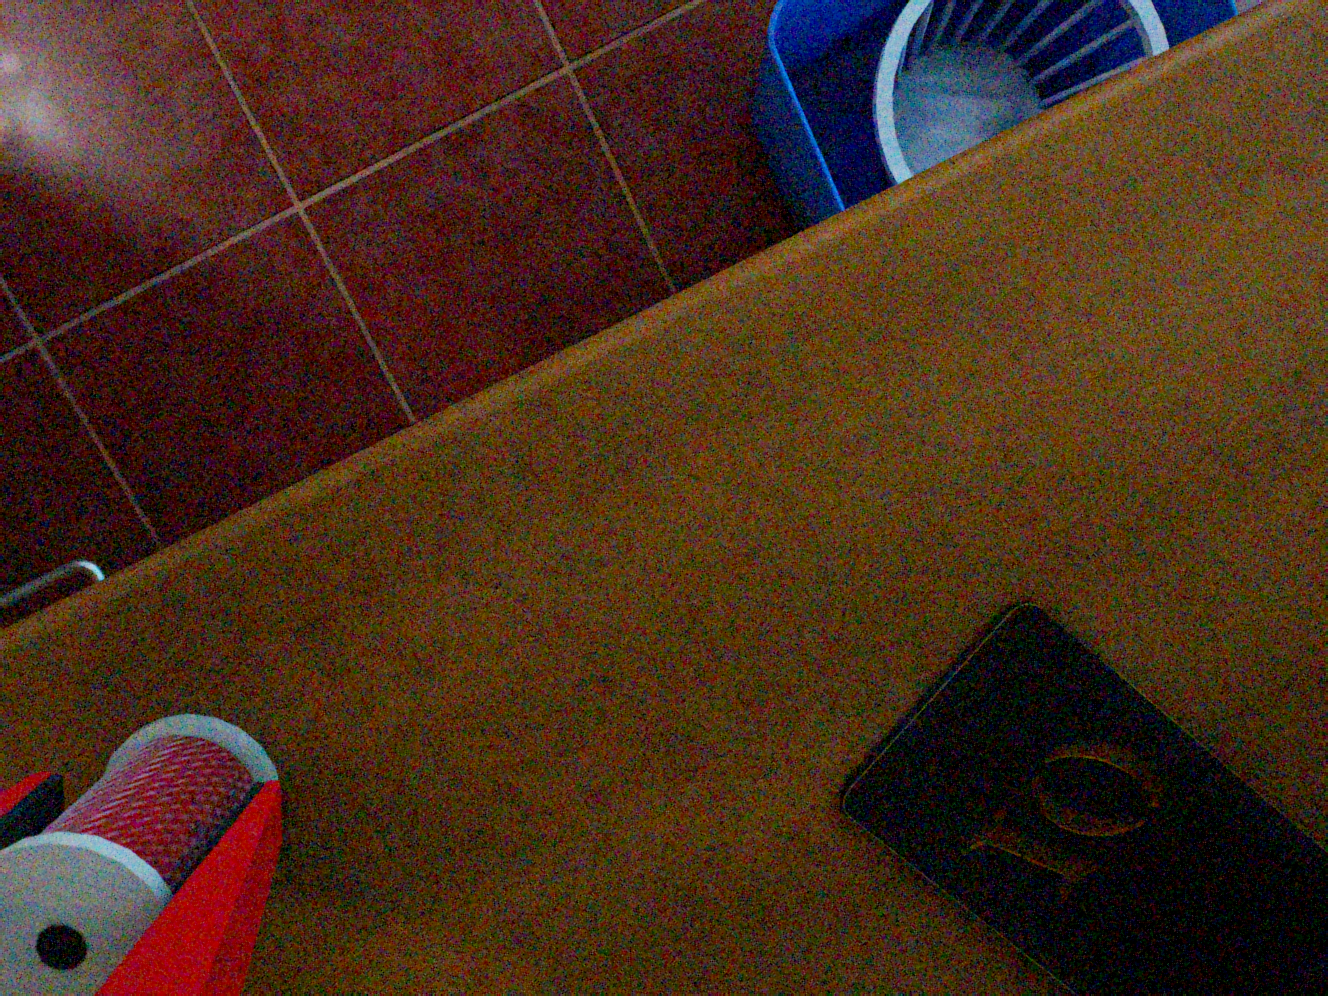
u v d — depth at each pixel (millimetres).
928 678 185
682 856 190
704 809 188
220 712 182
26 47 859
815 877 192
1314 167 170
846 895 193
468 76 875
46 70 863
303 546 177
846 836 190
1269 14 166
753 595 181
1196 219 171
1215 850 191
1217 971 196
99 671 180
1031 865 191
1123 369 176
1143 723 186
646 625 181
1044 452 178
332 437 928
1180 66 167
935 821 188
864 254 171
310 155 883
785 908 193
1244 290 174
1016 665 183
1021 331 174
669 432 175
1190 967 196
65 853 138
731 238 908
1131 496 180
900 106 779
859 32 833
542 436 174
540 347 920
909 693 185
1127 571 182
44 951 140
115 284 897
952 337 174
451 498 176
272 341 911
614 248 906
